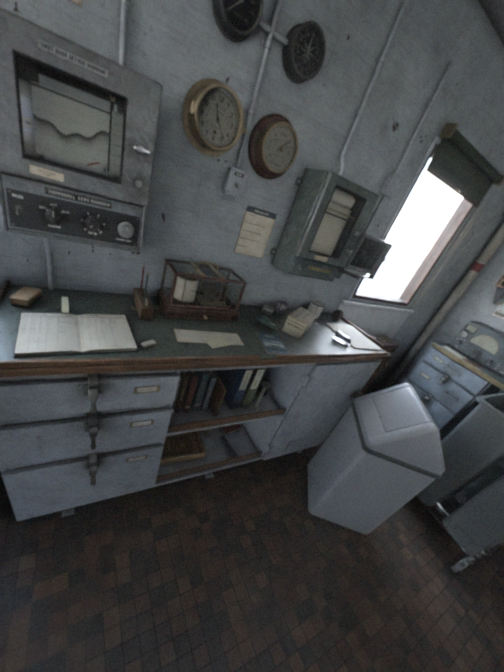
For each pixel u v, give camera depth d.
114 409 0.878
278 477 1.627
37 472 0.876
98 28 0.678
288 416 1.388
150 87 0.656
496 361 1.887
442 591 1.321
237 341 1.064
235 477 1.544
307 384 1.263
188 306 1.070
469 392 1.904
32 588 0.927
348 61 0.959
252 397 1.338
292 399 1.349
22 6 0.610
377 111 1.114
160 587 1.034
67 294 0.990
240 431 1.718
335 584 1.217
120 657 0.854
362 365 1.396
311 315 1.349
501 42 1.156
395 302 2.045
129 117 0.674
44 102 0.636
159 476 1.276
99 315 0.909
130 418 0.909
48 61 0.564
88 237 0.815
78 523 1.133
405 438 1.095
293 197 1.192
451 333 2.387
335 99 1.019
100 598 0.958
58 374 0.686
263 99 0.923
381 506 1.317
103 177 0.725
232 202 1.094
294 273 1.266
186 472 1.348
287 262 1.242
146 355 0.820
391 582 1.292
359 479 1.261
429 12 0.969
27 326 0.751
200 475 1.491
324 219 1.204
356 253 1.336
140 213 0.837
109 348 0.776
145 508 1.263
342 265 1.335
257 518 1.378
